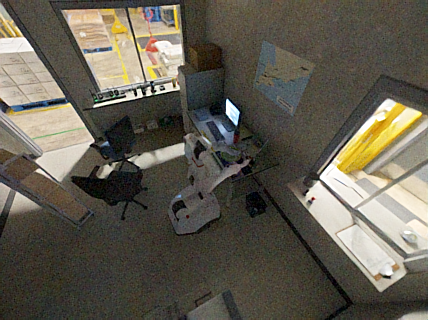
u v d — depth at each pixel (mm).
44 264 2128
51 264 2126
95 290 1956
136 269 2077
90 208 2584
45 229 2394
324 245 1921
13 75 3775
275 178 2375
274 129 2099
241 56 2257
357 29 1124
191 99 2844
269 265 2101
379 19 1029
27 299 1927
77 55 2498
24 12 2086
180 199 2183
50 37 2287
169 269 2075
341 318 1646
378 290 1193
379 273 1241
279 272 2055
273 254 2178
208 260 2136
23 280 2035
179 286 1969
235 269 2074
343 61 1236
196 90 2768
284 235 2327
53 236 2333
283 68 1709
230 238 2304
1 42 3870
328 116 1444
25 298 1933
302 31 1437
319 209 1545
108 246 2244
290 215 2313
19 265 2130
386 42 1027
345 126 1336
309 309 1851
